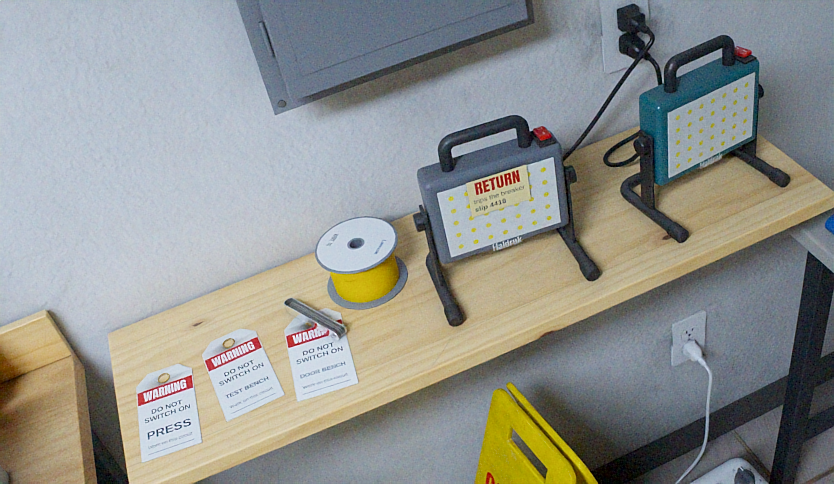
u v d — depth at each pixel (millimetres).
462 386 1441
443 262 1011
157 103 963
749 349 1707
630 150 1199
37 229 995
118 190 1007
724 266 1517
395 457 1486
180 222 1064
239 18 941
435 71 1073
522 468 1287
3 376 1070
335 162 1097
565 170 987
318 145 1074
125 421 989
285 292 1108
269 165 1064
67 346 1083
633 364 1584
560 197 995
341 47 897
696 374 1685
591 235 1084
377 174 1132
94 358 1133
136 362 1060
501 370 1453
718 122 1029
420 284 1074
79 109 932
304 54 886
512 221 996
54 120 928
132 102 951
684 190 1115
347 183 1123
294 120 1041
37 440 989
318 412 949
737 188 1100
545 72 1135
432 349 989
